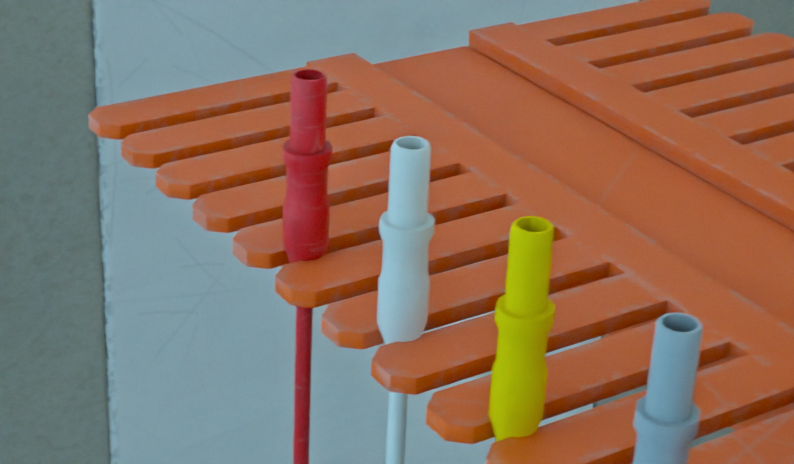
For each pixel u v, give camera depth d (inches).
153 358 24.64
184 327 24.72
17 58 21.48
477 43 20.35
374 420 27.66
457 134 17.70
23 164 22.15
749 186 16.91
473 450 29.29
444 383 13.68
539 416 12.80
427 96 18.97
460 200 16.33
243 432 26.19
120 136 17.57
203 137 17.35
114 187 23.07
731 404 13.34
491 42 20.11
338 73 19.04
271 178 16.87
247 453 26.42
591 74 19.35
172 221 23.83
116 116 17.72
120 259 23.61
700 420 13.12
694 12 21.48
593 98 18.73
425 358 13.75
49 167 22.38
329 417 27.07
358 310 14.38
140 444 25.16
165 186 16.45
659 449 11.28
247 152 17.08
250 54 23.40
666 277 15.14
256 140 17.56
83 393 24.20
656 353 11.06
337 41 24.12
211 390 25.49
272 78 18.83
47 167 22.37
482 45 20.28
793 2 29.14
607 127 18.43
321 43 23.98
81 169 22.67
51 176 22.46
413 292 13.74
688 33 20.68
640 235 15.85
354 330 14.09
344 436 27.43
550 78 19.28
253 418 26.19
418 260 13.64
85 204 22.92
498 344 12.61
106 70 22.26
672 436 11.17
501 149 17.42
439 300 14.60
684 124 18.20
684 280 15.11
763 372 13.79
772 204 16.69
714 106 18.84
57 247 22.96
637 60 20.14
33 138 22.08
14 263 22.69
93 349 23.98
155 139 17.26
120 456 25.05
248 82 18.69
